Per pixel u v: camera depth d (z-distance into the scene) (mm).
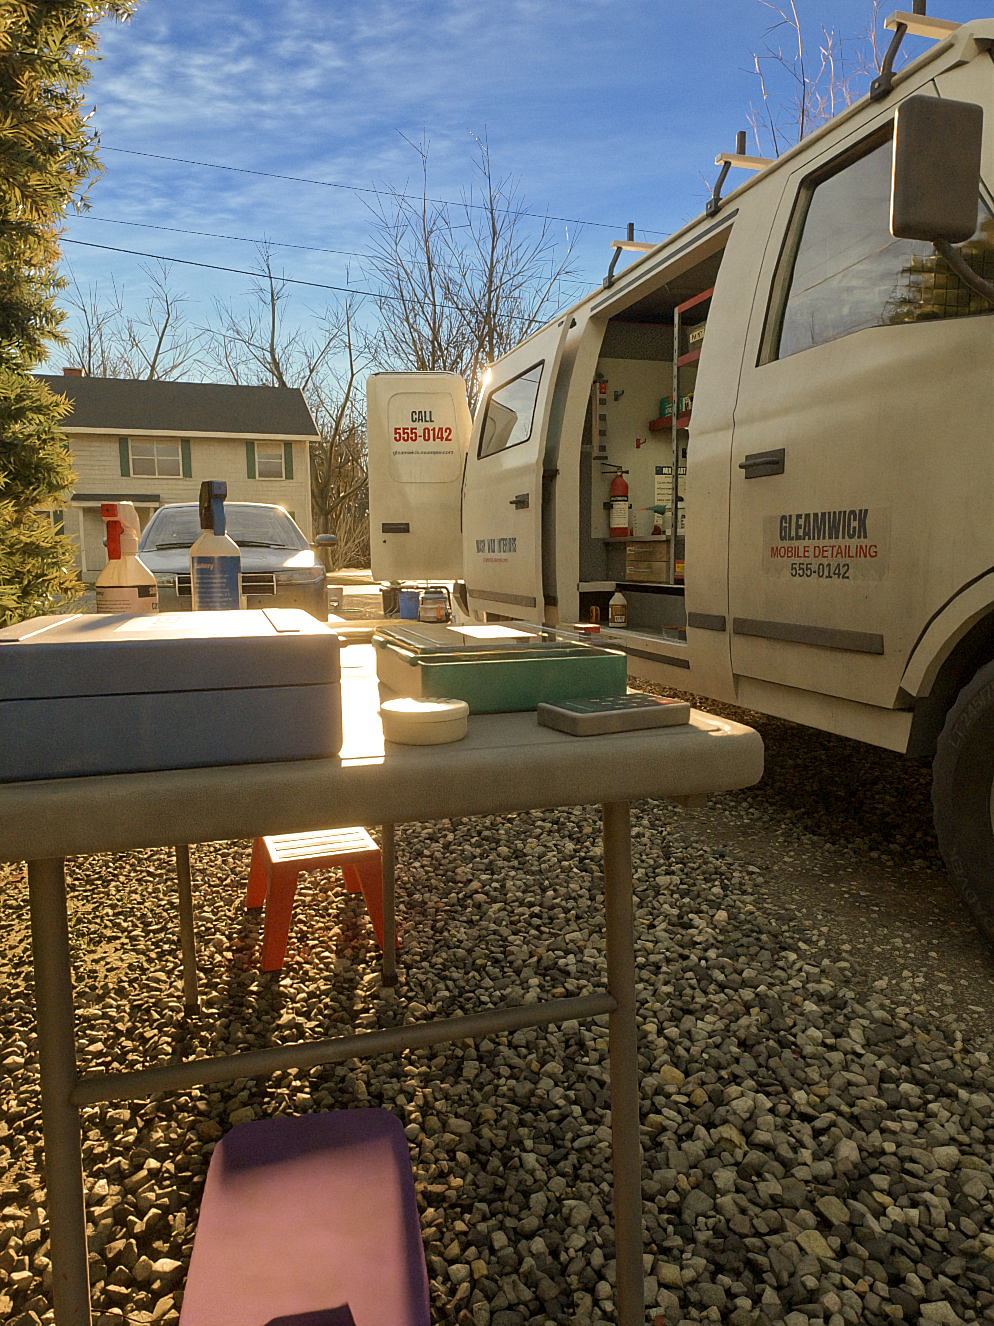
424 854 2582
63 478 3655
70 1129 646
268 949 1849
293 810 554
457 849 2627
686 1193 1226
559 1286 1064
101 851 527
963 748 1811
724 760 643
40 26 3265
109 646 540
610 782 617
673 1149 1305
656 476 4305
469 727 692
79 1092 649
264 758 576
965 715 1804
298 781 555
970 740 1795
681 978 1838
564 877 2399
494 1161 1272
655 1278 1069
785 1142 1326
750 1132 1340
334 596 14463
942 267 3683
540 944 1993
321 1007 1711
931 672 1931
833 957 1907
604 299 3768
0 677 524
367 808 568
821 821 2876
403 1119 1396
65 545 3414
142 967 1893
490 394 4801
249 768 565
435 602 10412
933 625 1890
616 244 3739
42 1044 639
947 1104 1401
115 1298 1051
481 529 4737
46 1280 1077
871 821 2887
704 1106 1400
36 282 3388
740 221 2758
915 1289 1052
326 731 585
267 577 7411
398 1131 1283
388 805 572
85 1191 1226
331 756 597
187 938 1645
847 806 3022
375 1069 1525
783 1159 1278
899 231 1626
